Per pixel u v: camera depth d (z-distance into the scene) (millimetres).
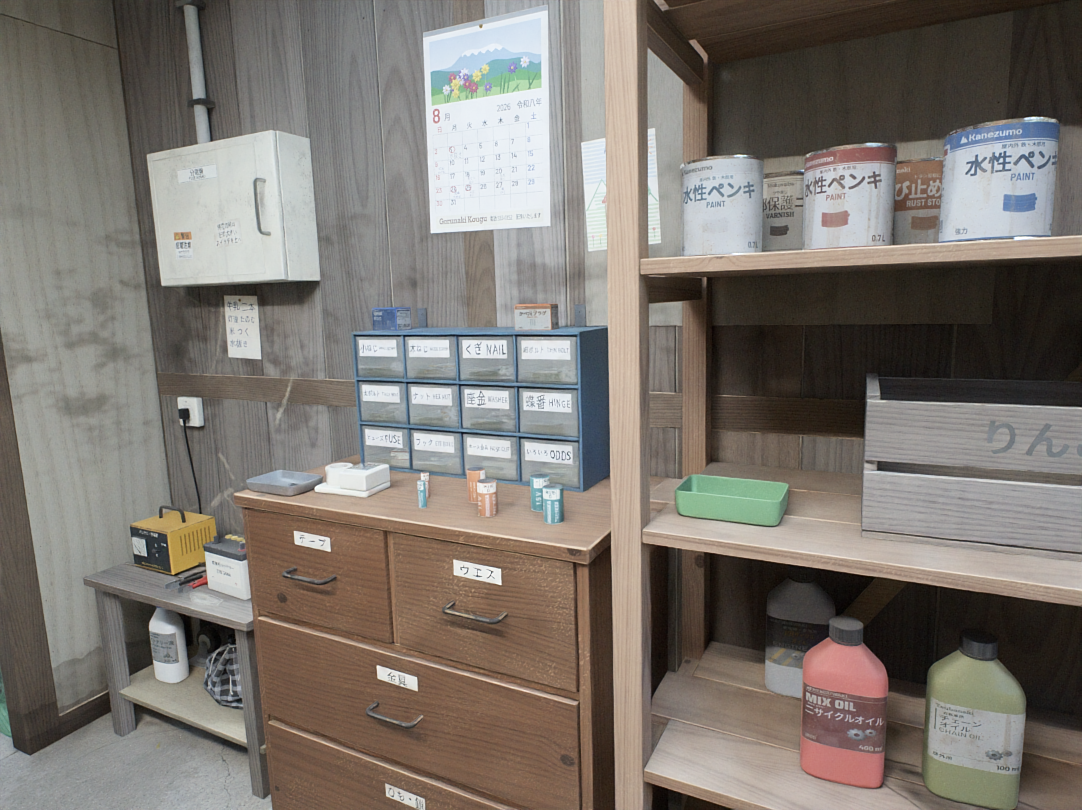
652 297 972
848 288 1158
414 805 1240
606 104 877
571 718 1053
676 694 1187
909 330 1129
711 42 1090
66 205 1817
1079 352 1030
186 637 2189
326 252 1683
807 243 902
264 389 1855
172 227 1754
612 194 891
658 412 1348
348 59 1566
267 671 1377
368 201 1600
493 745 1133
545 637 1053
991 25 1017
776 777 978
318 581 1219
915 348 1129
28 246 1742
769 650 1172
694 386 1256
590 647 1028
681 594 1385
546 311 1295
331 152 1629
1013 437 799
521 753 1108
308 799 1378
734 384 1273
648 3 904
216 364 1932
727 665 1273
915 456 847
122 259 1955
